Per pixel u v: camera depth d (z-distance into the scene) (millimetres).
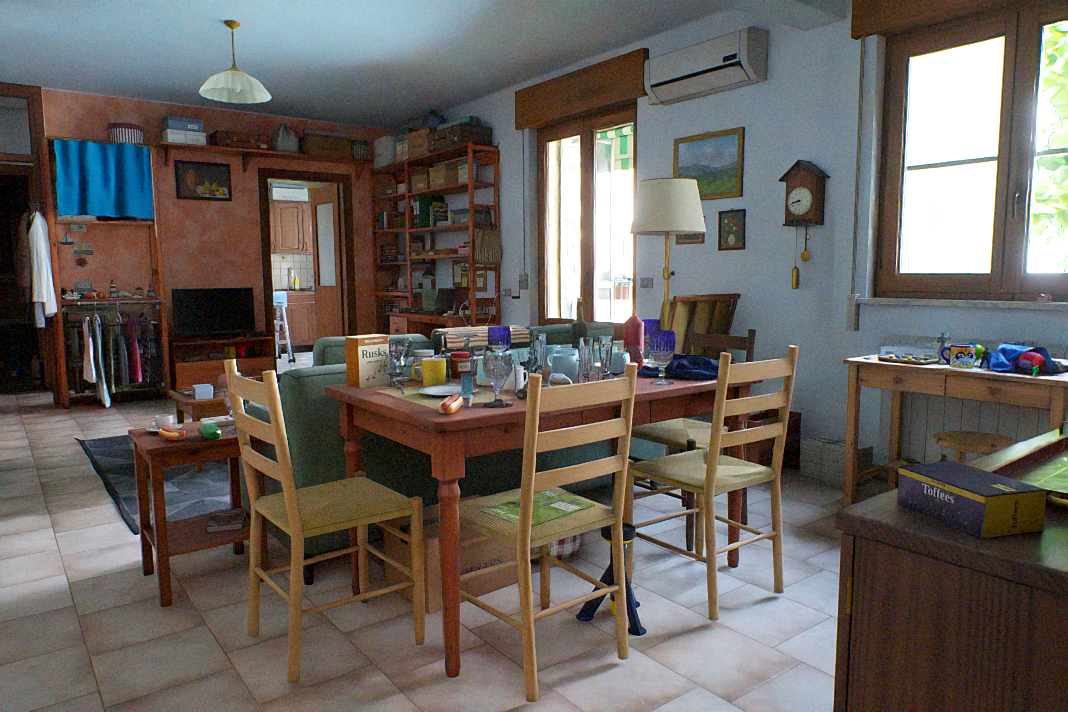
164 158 6824
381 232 8096
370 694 1975
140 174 6379
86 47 5153
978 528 742
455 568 2011
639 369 2690
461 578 2209
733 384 2604
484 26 4797
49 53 5281
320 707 1916
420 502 2184
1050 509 827
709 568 2335
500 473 3086
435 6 4429
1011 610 697
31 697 1967
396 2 4357
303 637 2289
